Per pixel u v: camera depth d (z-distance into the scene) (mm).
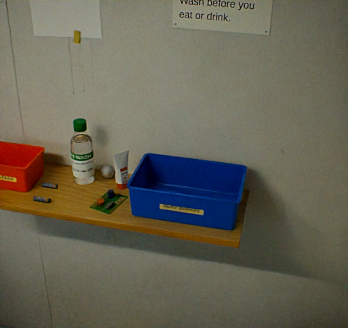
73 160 1498
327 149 1410
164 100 1453
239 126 1438
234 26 1301
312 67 1309
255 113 1408
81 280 1888
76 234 1781
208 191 1510
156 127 1501
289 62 1317
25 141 1636
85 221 1397
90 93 1497
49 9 1395
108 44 1409
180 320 1870
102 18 1376
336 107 1346
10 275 1969
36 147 1553
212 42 1339
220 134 1464
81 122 1453
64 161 1639
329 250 1570
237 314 1790
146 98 1463
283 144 1433
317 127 1385
